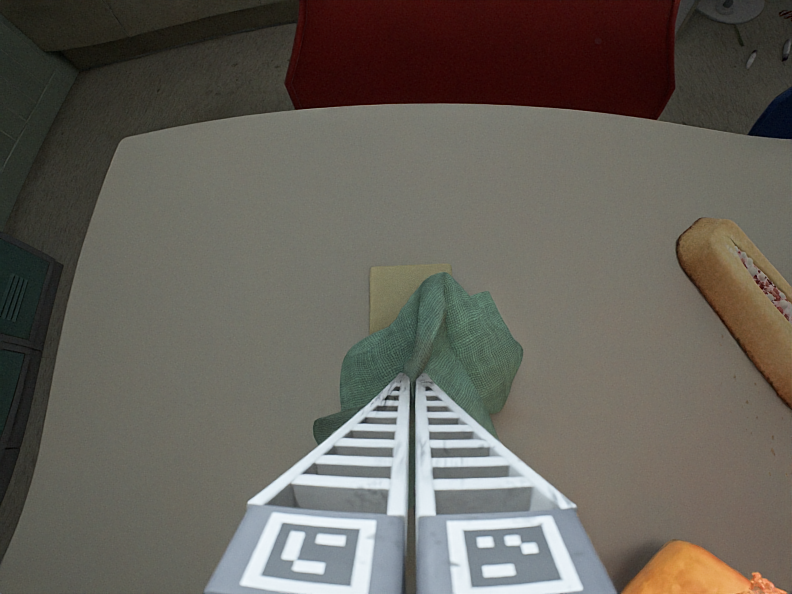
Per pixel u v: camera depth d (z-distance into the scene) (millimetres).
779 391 195
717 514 181
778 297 193
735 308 204
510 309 227
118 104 1358
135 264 254
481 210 247
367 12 347
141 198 272
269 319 235
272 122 282
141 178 278
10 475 914
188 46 1427
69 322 244
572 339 220
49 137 1351
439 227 246
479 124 268
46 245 1166
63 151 1311
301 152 270
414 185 256
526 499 76
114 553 194
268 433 214
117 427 219
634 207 242
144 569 190
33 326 994
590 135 261
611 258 233
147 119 1300
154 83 1369
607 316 222
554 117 268
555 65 400
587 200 246
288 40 1361
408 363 159
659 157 254
